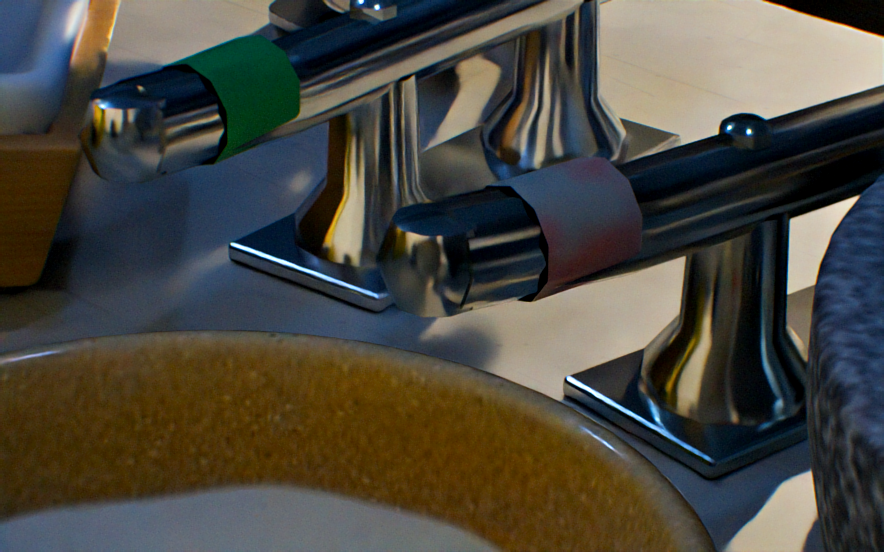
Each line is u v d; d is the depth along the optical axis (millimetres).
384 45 453
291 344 300
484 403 291
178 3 621
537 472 287
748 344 412
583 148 513
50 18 469
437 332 450
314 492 304
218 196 506
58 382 297
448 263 359
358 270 465
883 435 230
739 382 412
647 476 272
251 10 616
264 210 500
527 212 370
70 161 438
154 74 415
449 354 442
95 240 485
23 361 295
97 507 302
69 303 458
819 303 257
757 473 405
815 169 407
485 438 292
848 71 586
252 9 617
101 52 483
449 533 297
